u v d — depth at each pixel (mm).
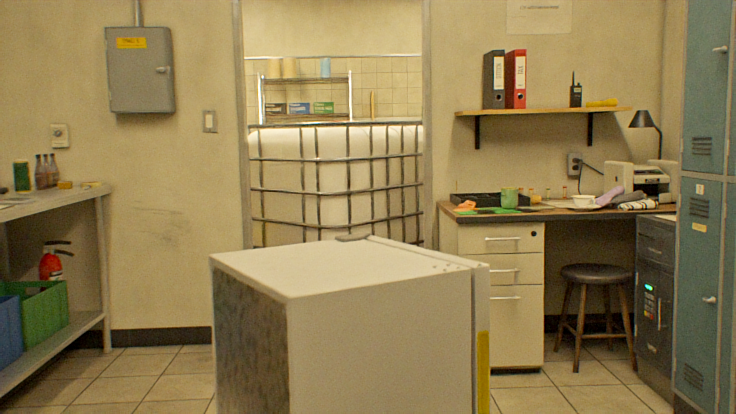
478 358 1347
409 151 4547
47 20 3299
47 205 2673
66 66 3328
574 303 3568
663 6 3393
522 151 3458
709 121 2234
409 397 1269
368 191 4207
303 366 1143
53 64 3325
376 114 6621
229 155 3409
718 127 2182
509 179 3474
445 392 1314
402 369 1254
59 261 3249
